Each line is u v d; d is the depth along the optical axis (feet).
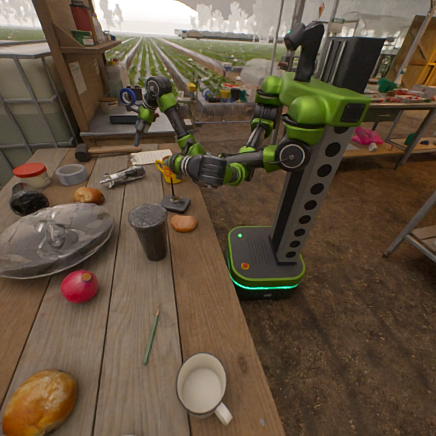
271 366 3.728
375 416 3.292
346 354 3.933
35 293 1.761
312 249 5.890
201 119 14.174
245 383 1.373
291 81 2.543
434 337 4.245
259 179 8.707
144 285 1.868
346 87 2.375
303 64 2.444
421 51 19.980
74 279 1.602
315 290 4.918
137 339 1.537
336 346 4.021
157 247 1.933
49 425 1.108
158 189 3.027
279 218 4.277
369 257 5.772
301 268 4.316
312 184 3.142
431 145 10.651
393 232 6.620
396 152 9.358
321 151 2.808
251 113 14.832
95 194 2.607
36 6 2.983
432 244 4.904
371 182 8.995
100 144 4.329
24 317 1.613
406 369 3.799
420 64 20.662
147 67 26.825
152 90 2.538
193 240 2.308
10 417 1.072
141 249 2.175
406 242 6.302
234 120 14.584
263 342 4.017
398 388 3.580
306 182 3.133
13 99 3.450
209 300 1.792
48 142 3.985
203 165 1.871
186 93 19.003
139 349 1.489
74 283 1.590
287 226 3.865
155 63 30.821
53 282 1.845
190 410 1.062
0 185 4.272
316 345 4.021
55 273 1.913
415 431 3.185
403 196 8.270
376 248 6.047
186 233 2.384
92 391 1.304
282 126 14.306
